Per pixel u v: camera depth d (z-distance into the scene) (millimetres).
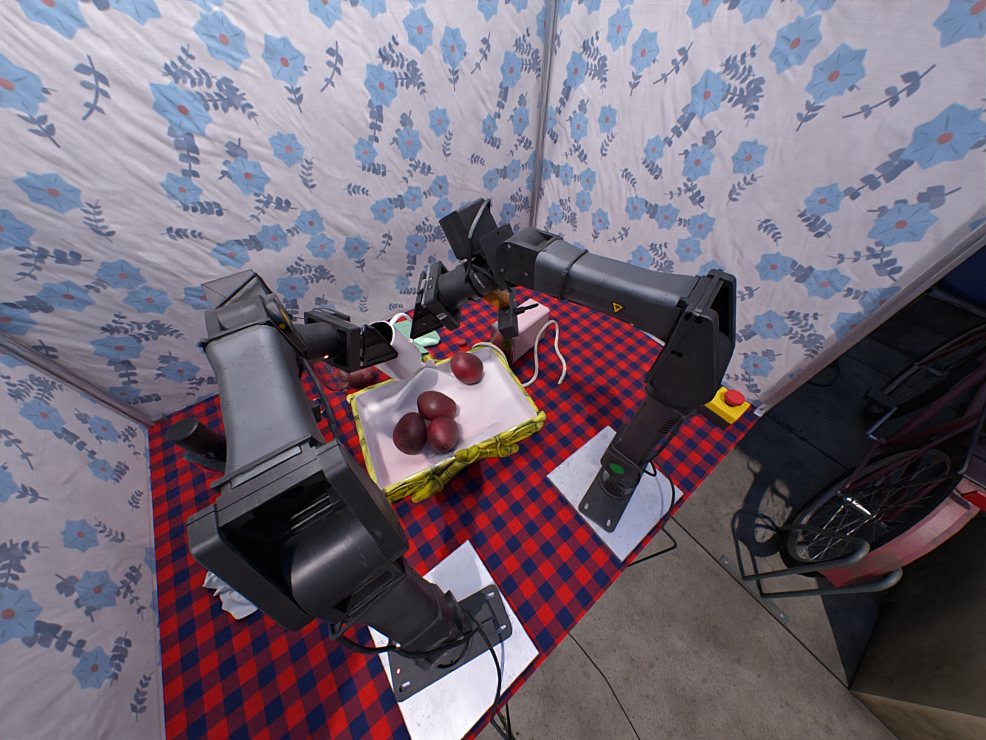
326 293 809
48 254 495
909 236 468
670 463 686
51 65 402
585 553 575
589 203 884
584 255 366
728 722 1004
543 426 743
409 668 459
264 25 485
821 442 1631
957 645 921
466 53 668
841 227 519
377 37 570
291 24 500
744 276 665
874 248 501
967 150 400
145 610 501
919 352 1977
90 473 542
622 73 666
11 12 368
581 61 721
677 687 1054
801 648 1118
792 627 1155
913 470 1145
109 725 385
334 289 815
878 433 1666
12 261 479
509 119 817
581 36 696
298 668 476
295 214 662
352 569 218
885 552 844
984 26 357
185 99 483
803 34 458
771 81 504
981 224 413
